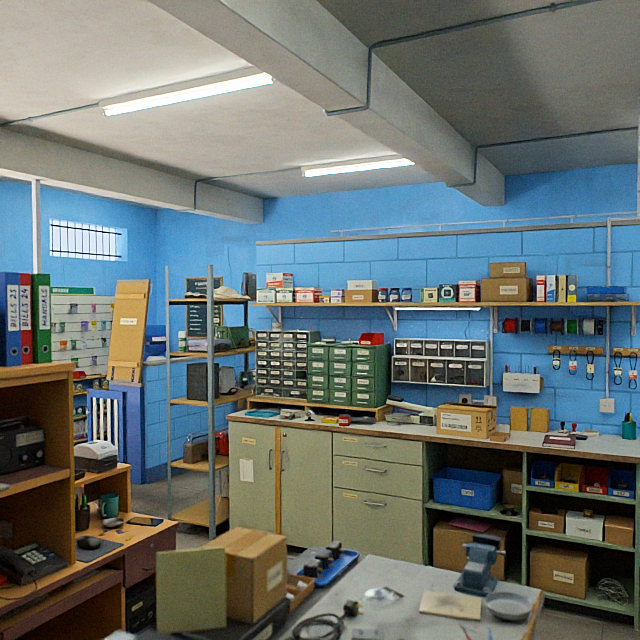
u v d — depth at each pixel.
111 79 3.285
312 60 2.401
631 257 3.416
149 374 5.512
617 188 5.386
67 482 2.191
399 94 3.269
